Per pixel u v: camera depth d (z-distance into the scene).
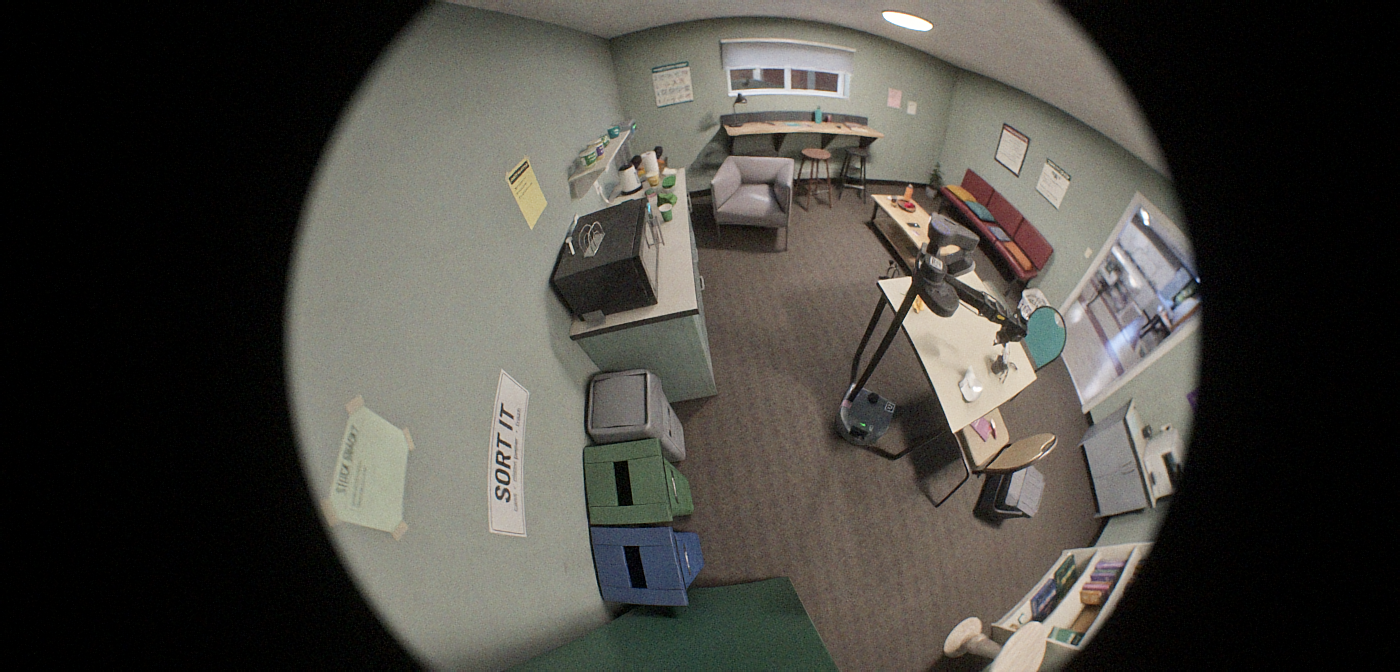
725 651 0.402
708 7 1.101
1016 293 2.355
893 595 1.043
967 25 0.445
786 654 0.350
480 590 0.229
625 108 2.263
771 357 2.098
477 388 0.530
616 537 0.842
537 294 0.938
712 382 1.804
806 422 1.808
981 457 1.066
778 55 1.985
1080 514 0.754
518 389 0.730
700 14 1.302
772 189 2.592
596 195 1.661
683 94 2.298
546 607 0.398
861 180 3.277
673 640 0.472
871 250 2.734
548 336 0.994
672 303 1.234
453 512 0.289
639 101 2.241
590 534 0.865
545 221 1.005
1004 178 2.092
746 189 2.569
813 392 1.923
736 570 1.287
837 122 2.771
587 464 1.015
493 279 0.655
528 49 0.483
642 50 1.700
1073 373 1.622
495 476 0.497
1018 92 1.094
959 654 0.517
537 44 0.524
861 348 1.923
